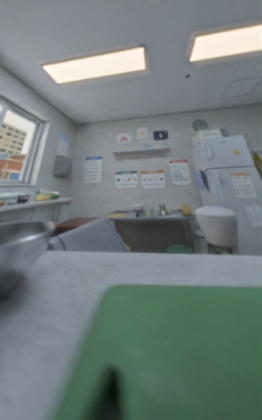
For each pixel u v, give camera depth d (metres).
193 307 0.105
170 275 0.162
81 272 0.176
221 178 1.647
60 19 1.180
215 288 0.124
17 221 1.184
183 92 2.173
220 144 1.806
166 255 0.209
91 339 0.086
